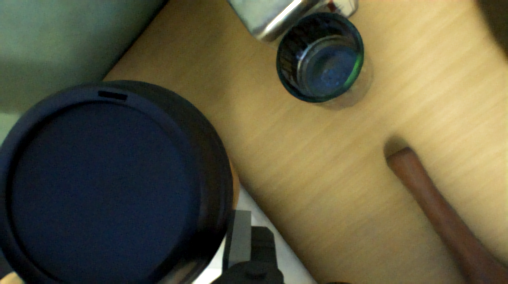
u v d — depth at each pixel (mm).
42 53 301
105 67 358
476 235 253
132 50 348
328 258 288
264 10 218
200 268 107
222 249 293
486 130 250
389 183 271
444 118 258
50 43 298
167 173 101
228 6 313
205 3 320
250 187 309
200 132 105
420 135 263
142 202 101
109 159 103
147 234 101
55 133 104
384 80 271
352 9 264
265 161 304
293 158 296
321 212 289
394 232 271
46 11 274
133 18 330
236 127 313
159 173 101
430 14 260
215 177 103
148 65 343
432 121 260
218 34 317
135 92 100
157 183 101
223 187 106
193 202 97
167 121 99
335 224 285
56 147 104
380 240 274
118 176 102
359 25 276
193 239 98
